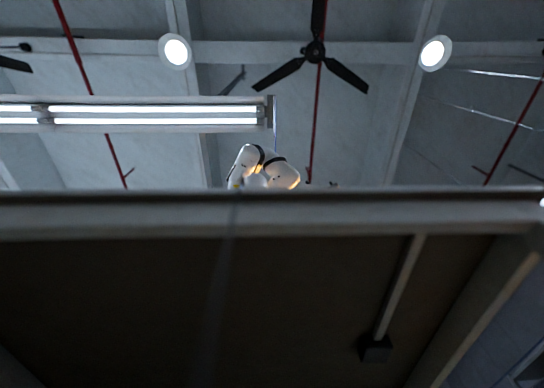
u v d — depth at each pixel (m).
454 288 0.548
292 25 3.582
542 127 4.379
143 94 4.014
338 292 0.544
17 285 0.501
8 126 1.403
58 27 3.529
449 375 7.502
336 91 4.076
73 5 3.405
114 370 0.696
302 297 0.550
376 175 4.193
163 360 0.677
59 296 0.523
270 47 3.073
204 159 1.579
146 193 0.399
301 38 3.669
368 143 4.519
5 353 0.618
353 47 3.099
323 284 0.529
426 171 4.915
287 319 0.593
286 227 0.365
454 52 3.165
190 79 3.236
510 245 0.442
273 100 1.290
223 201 0.410
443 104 4.236
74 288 0.512
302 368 0.726
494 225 0.375
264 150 0.902
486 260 0.490
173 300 0.543
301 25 3.585
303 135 4.456
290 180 0.844
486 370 6.235
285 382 0.771
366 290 0.544
